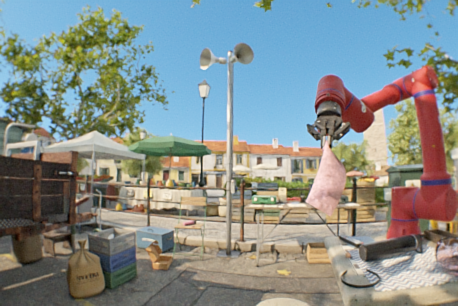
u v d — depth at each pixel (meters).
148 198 3.694
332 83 0.652
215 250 3.104
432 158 0.758
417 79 0.806
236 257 2.790
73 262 1.445
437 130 0.748
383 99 0.870
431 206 0.734
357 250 0.854
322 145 0.521
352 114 0.671
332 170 0.481
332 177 0.475
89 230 3.627
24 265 1.673
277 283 1.983
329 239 1.096
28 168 1.007
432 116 0.761
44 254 2.106
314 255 2.457
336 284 1.824
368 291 0.498
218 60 3.112
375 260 0.707
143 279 1.971
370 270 0.609
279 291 1.809
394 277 0.539
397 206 0.929
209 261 2.637
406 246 0.669
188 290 1.829
